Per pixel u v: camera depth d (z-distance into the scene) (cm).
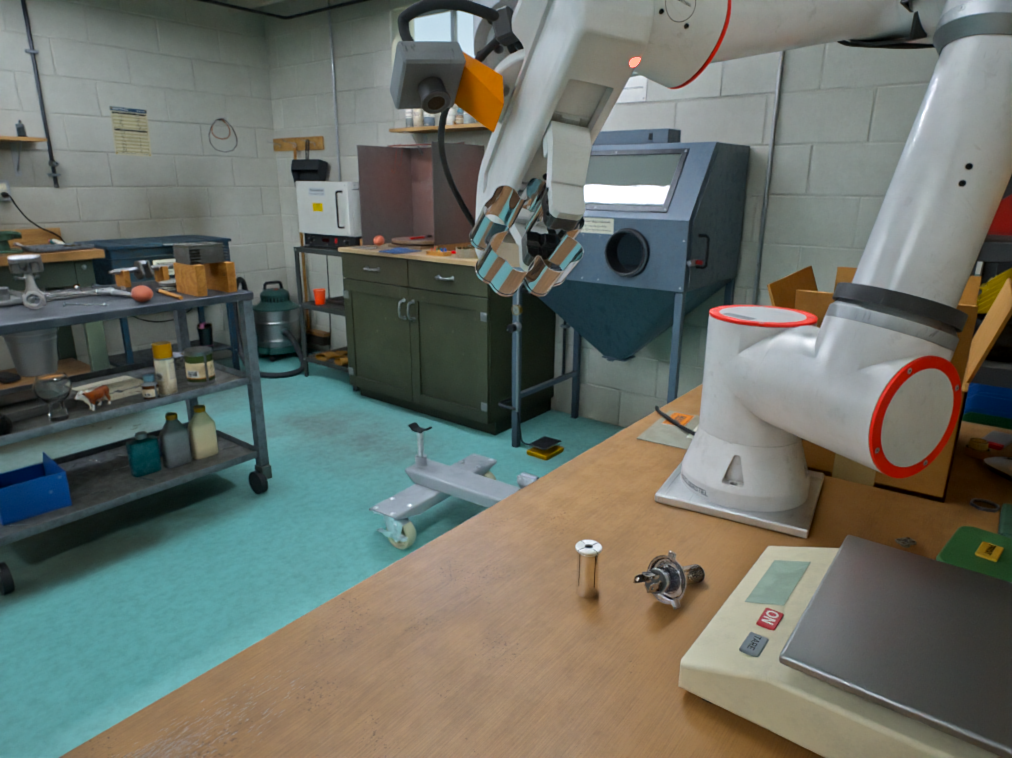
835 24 65.4
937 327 58.3
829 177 267.6
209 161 452.9
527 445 329.6
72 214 394.2
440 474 249.7
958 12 58.4
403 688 49.6
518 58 36.8
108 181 406.2
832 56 257.7
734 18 59.7
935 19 64.1
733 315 74.3
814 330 68.2
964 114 57.6
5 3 352.5
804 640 44.9
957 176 57.7
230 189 468.1
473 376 334.0
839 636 45.3
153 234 432.5
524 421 361.5
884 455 59.0
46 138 359.2
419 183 403.0
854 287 61.6
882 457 59.0
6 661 180.0
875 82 250.9
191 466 263.8
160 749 44.2
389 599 60.1
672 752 44.2
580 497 79.8
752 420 73.2
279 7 452.1
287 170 486.7
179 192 440.8
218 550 234.5
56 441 330.8
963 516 75.8
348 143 439.1
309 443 330.4
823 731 42.3
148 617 198.4
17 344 354.9
